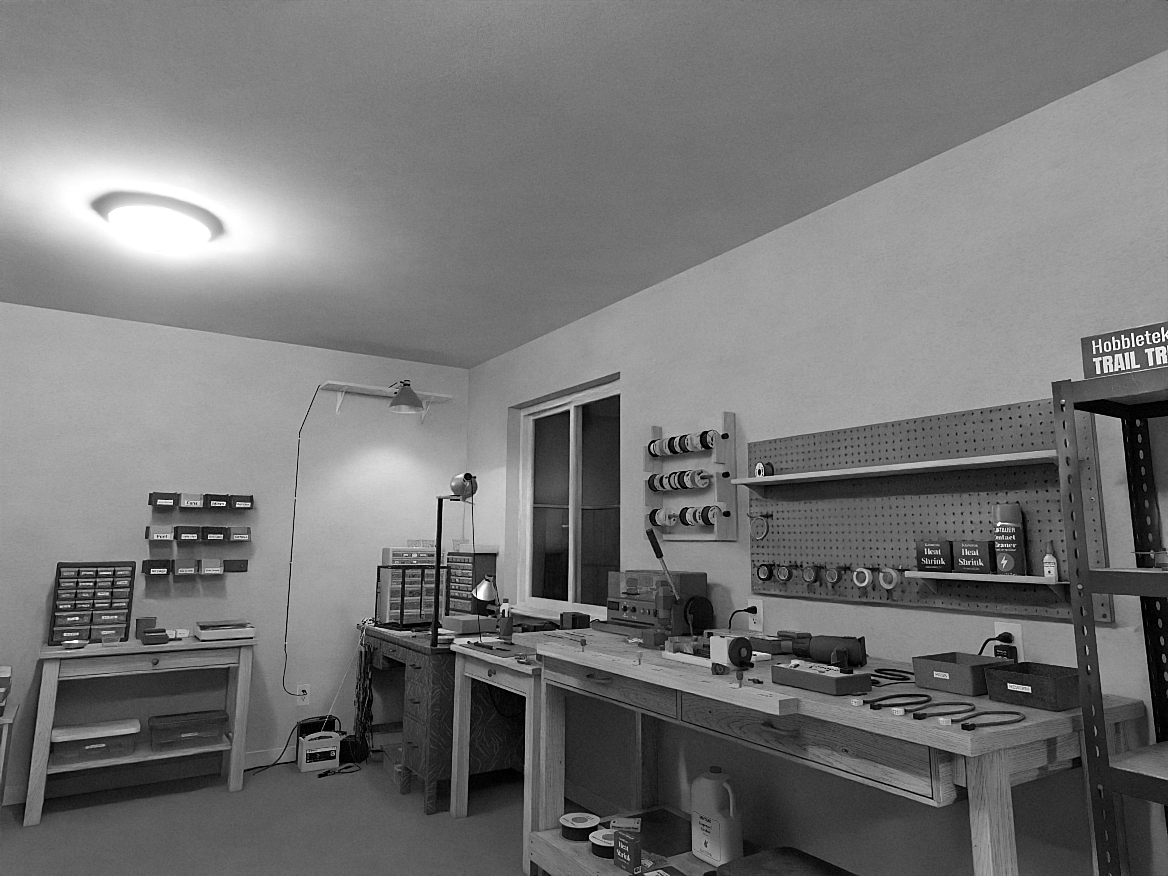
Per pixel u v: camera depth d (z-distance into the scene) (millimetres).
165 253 3178
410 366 4998
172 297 3749
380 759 4286
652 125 2173
